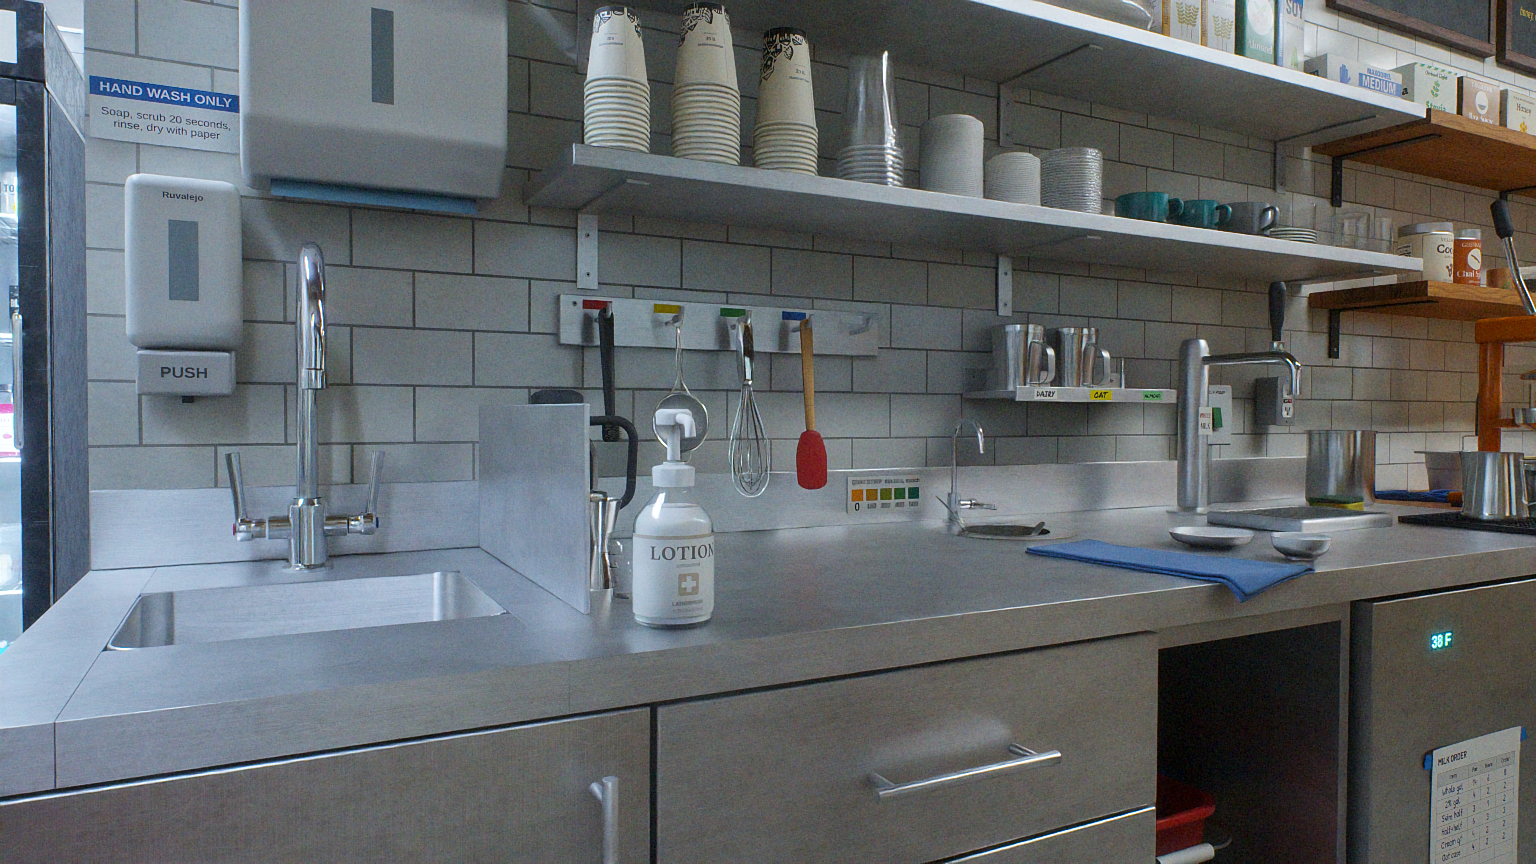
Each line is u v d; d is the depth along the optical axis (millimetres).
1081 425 1836
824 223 1457
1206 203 1666
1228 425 1962
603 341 1324
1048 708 946
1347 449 1916
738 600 945
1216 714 1355
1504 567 1327
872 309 1609
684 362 1453
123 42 1117
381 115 1126
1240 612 1069
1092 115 1832
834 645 823
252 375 1186
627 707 747
